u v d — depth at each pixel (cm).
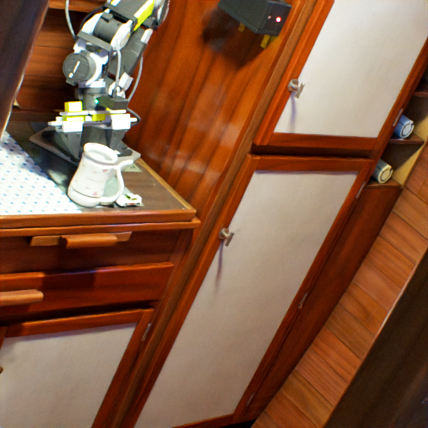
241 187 244.5
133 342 253.5
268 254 269.8
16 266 214.4
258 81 231.2
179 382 279.1
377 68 252.4
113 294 237.3
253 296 277.2
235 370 294.5
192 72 245.9
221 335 278.5
